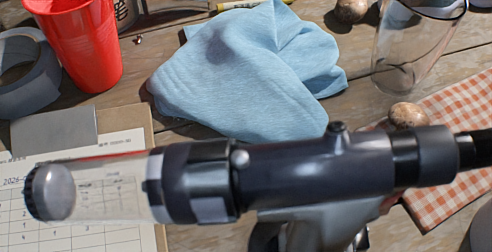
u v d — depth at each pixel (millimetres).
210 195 159
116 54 438
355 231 197
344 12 521
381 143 159
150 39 513
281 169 160
